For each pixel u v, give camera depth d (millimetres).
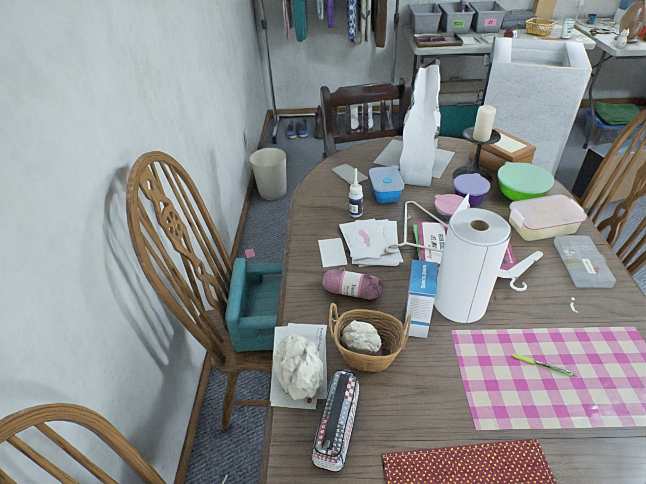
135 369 1256
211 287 2029
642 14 2715
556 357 1055
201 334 1310
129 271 1236
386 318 1066
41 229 870
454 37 3031
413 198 1582
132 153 1272
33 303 841
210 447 1674
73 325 967
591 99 3147
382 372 1047
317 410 980
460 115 3269
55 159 919
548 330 1116
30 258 836
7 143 783
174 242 1262
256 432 1712
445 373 1037
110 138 1148
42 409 714
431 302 1025
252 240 2605
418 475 862
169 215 1262
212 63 2135
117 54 1194
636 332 1099
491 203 1539
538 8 3151
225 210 2319
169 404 1497
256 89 3327
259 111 3437
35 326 845
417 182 1634
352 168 1742
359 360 1008
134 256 1269
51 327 893
